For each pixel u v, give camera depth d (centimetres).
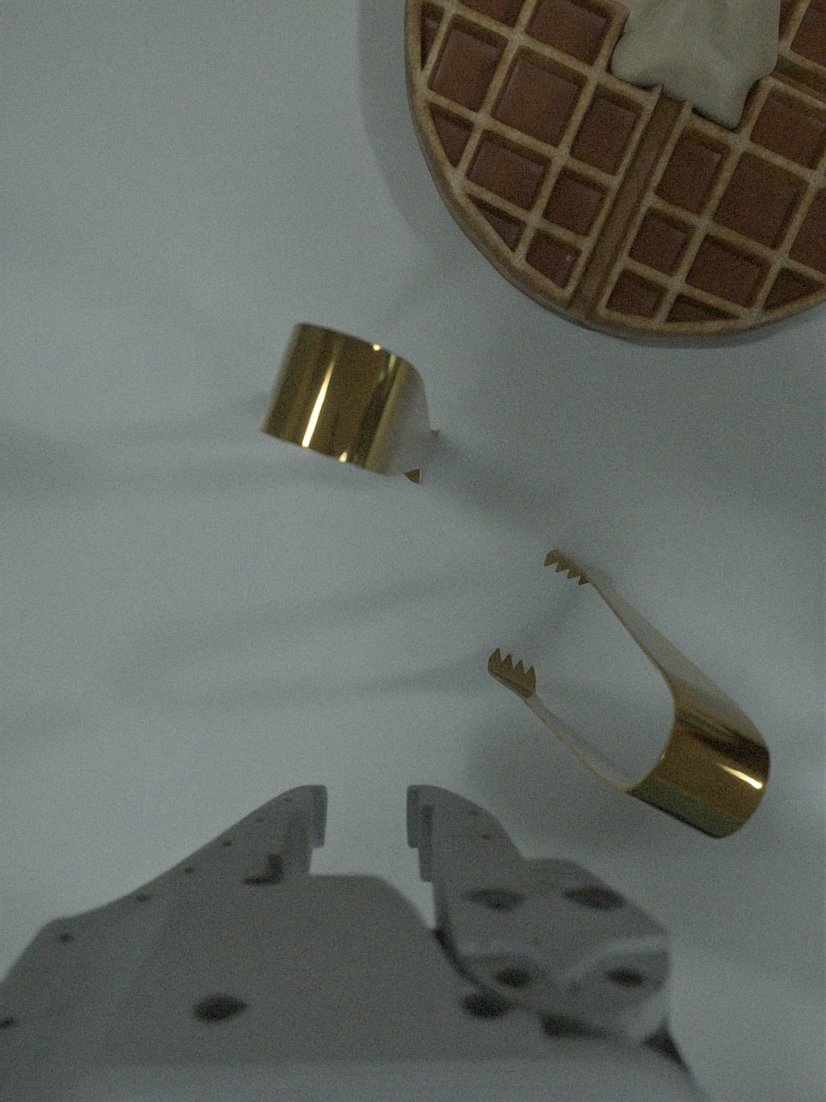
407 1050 5.5
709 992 27.7
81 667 25.8
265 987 6.2
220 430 25.1
